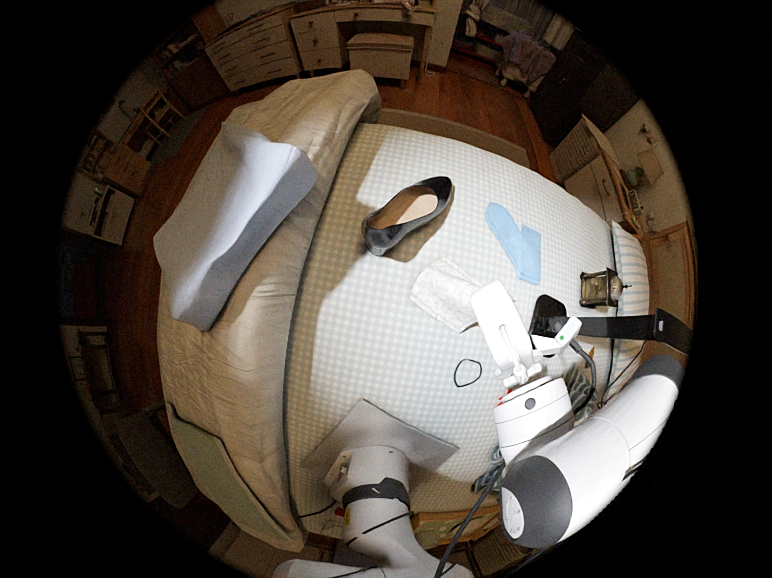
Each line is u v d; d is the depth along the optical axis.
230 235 0.213
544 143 1.034
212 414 0.224
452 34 0.644
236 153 0.245
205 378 0.228
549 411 0.105
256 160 0.215
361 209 0.402
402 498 0.196
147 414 0.330
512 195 0.403
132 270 0.942
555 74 0.498
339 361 0.367
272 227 0.248
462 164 0.414
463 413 0.353
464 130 1.012
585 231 0.400
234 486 0.194
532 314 0.375
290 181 0.213
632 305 0.274
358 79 0.310
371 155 0.416
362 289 0.384
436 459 0.325
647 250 0.304
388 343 0.373
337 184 0.408
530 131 1.044
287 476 0.303
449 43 0.756
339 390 0.361
